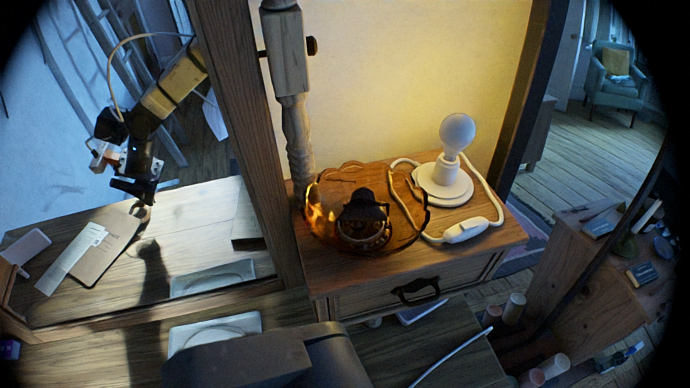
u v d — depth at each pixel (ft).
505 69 1.526
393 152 1.786
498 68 1.513
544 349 4.005
